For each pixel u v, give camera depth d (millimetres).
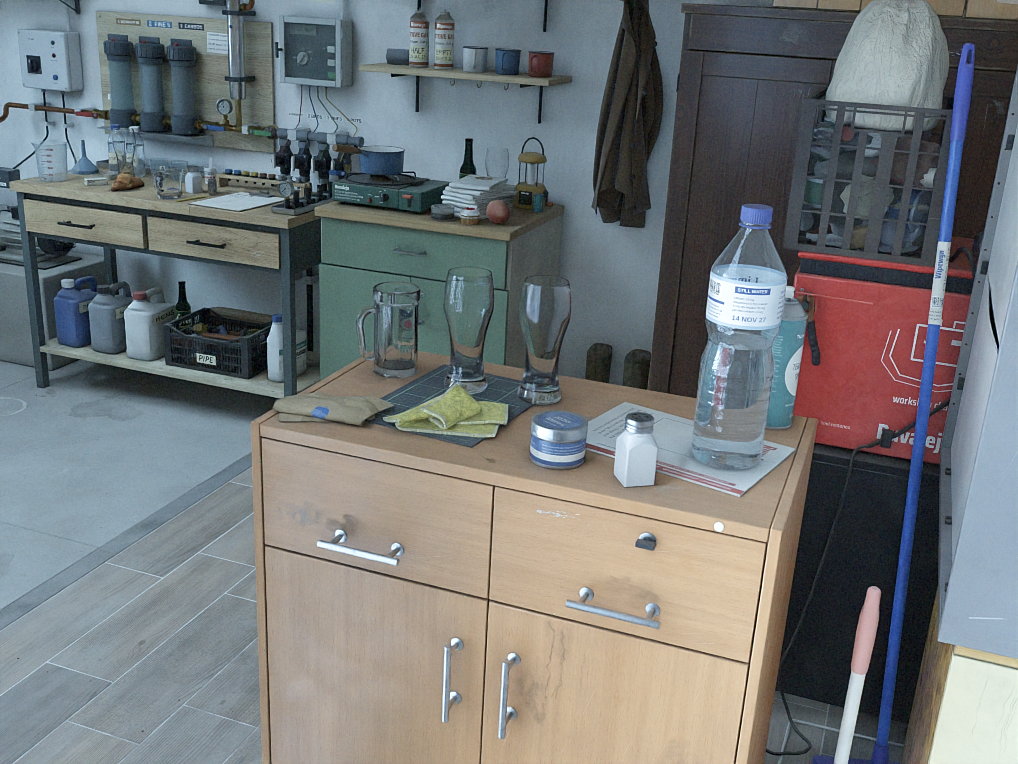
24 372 4476
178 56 4167
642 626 1515
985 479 1485
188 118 4257
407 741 1735
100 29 4397
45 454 3735
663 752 1566
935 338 2122
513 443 1625
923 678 1999
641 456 1486
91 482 3550
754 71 2997
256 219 3694
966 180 2897
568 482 1505
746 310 1474
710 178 3136
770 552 1411
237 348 4000
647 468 1495
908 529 2185
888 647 2236
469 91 3936
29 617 2797
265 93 4217
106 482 3555
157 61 4249
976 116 2842
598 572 1514
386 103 4066
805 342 2316
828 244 2283
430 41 3931
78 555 3104
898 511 2336
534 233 3671
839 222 2277
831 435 2358
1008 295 1625
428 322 3656
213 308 4411
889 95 2142
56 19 4477
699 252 3214
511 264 3506
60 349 4239
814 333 2248
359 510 1629
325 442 1612
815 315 2292
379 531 1628
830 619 2468
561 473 1532
